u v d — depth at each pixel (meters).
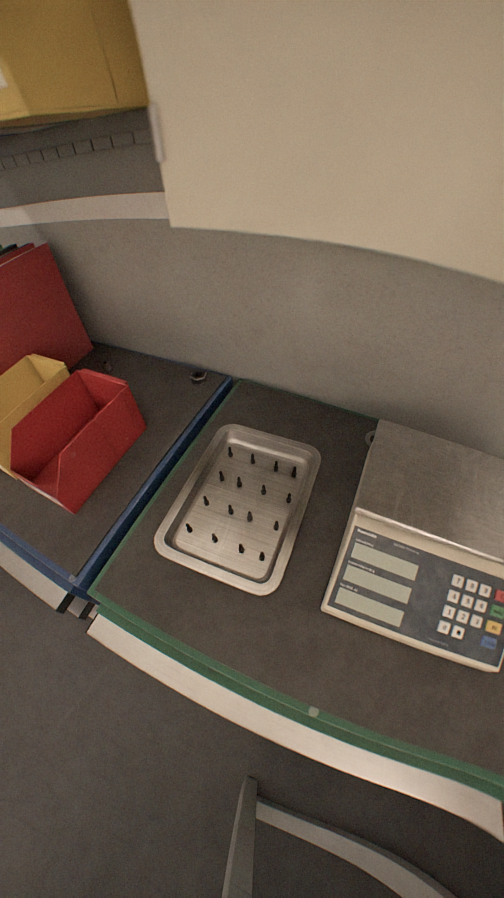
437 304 0.455
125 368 0.797
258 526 0.518
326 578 0.467
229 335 0.692
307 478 0.544
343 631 0.419
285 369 0.702
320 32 0.147
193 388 0.739
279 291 0.559
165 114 0.213
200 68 0.180
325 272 0.496
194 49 0.172
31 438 0.547
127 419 0.593
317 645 0.409
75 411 0.629
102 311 0.800
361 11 0.138
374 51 0.145
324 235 0.255
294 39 0.153
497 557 0.373
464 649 0.359
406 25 0.135
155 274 0.638
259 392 0.726
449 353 0.507
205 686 0.402
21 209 0.613
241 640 0.415
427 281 0.436
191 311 0.681
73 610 0.532
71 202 0.558
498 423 0.561
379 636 0.413
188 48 0.173
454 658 0.362
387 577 0.406
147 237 0.571
